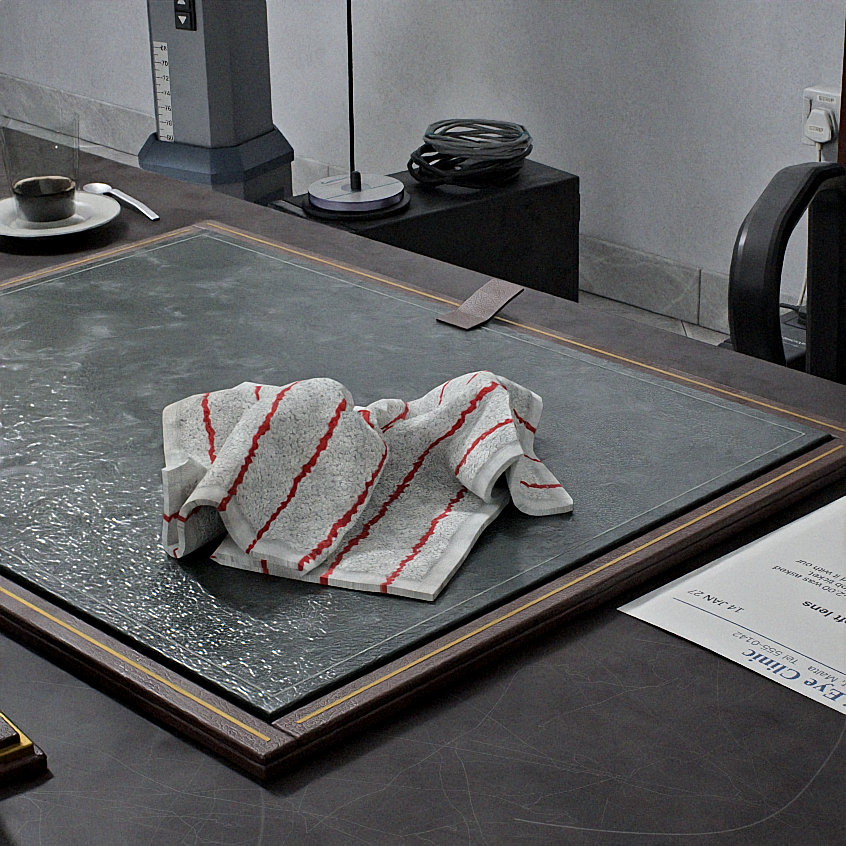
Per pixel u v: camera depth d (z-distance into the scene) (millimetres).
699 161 3405
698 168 3411
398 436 1105
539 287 2751
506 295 1367
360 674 953
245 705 931
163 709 939
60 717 949
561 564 1042
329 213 2581
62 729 939
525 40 3603
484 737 926
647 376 1266
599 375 1269
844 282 1920
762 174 3320
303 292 1417
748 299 1686
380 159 3962
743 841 849
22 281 1457
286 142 2836
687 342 1360
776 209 1718
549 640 1004
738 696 953
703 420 1203
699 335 3453
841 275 1919
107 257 1501
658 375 1273
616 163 3536
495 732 929
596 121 3541
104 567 1050
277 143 2822
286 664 957
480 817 869
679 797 879
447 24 3728
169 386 1268
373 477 1068
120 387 1268
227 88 2734
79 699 963
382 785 892
